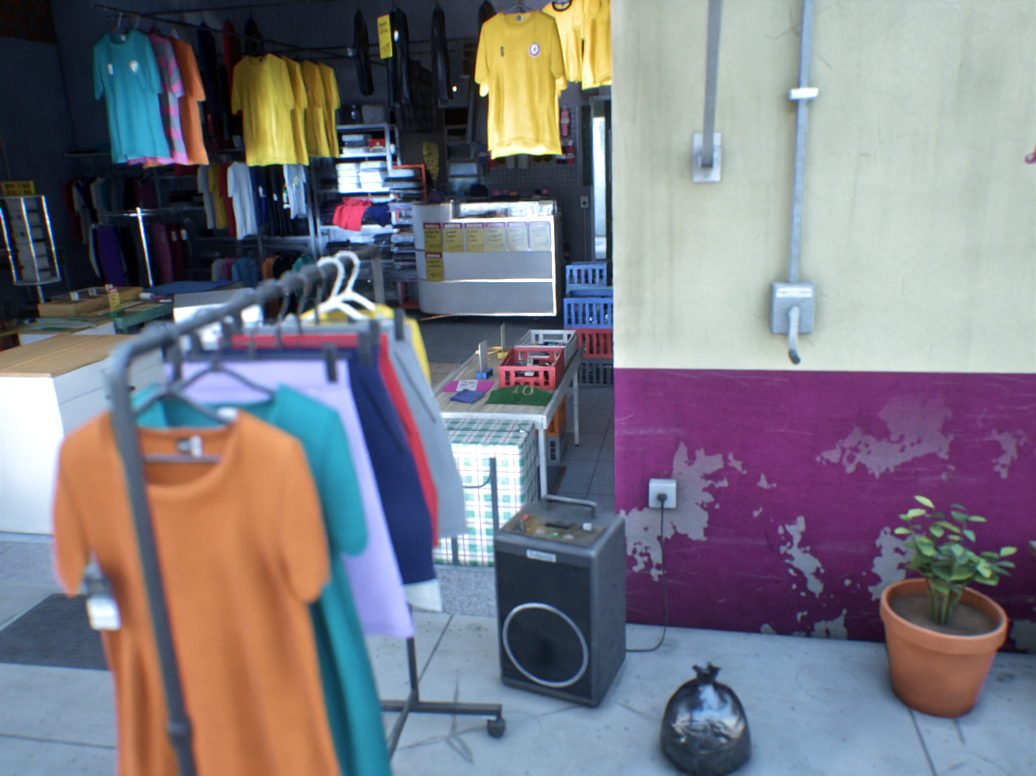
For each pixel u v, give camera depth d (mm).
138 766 1253
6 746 2420
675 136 2421
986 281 2366
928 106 2270
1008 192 2291
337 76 8912
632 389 2663
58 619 3076
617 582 2504
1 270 8734
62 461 1116
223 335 1195
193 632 1160
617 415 2698
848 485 2612
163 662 1070
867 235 2394
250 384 1212
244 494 1098
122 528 1134
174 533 1116
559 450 4395
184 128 4850
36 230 7013
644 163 2459
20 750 2400
